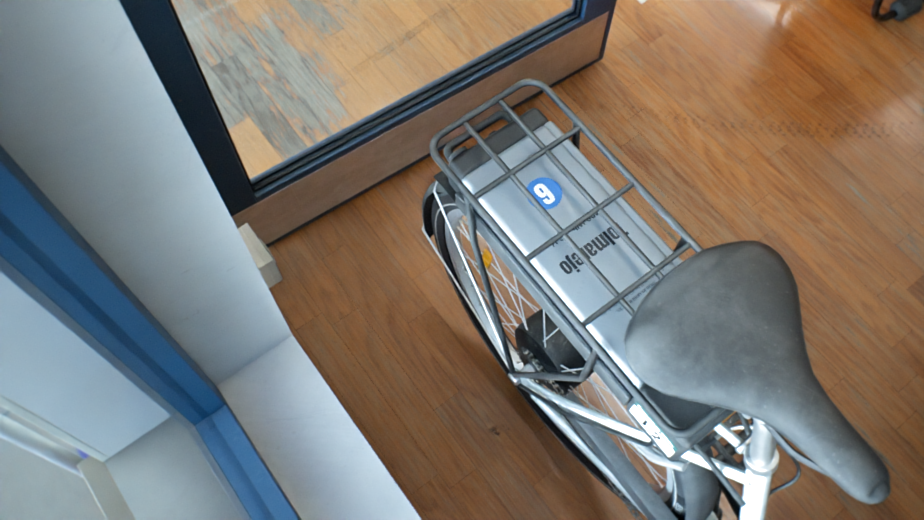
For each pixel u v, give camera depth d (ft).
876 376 5.813
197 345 3.753
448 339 5.868
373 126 5.781
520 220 3.442
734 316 2.824
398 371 5.757
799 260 6.203
